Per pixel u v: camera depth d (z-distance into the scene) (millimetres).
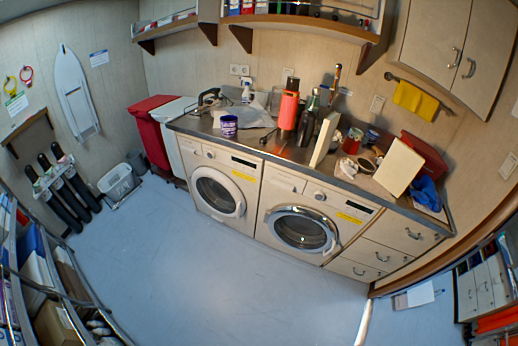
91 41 659
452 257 384
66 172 900
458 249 359
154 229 1359
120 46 970
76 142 1019
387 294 850
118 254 1117
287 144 762
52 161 802
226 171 962
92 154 1249
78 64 668
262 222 1137
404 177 498
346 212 733
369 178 628
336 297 1027
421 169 634
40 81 406
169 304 928
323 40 692
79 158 1106
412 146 598
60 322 232
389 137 842
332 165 674
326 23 445
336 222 811
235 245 1338
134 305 852
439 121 576
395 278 797
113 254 1104
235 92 1175
